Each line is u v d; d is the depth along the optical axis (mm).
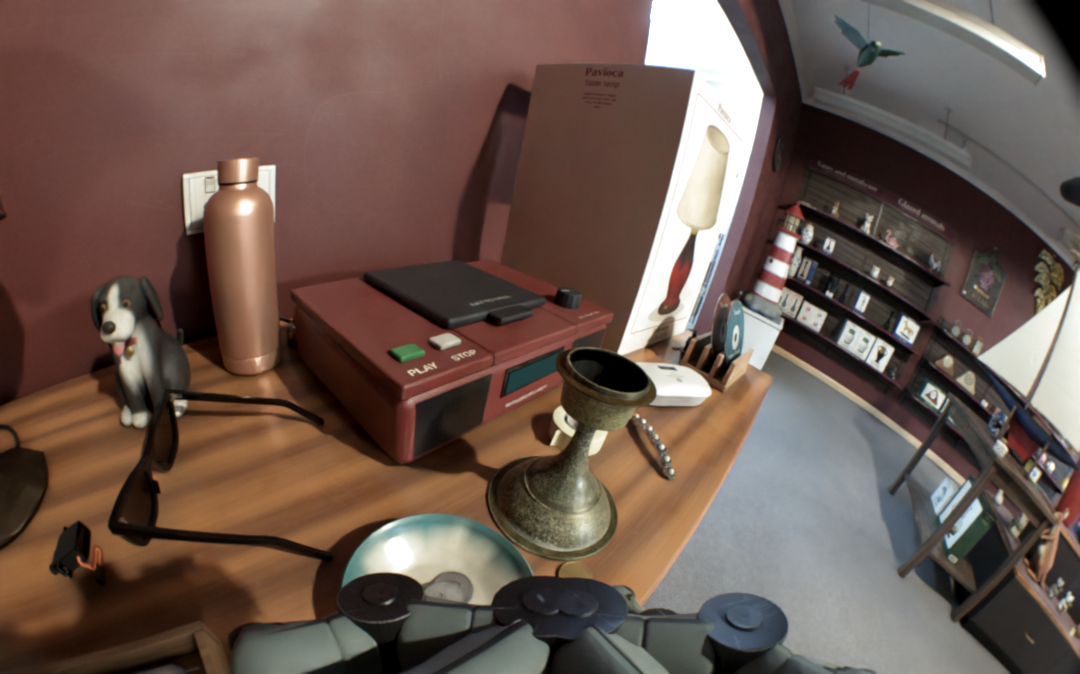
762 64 1188
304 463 280
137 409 258
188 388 308
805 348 2946
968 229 1243
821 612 881
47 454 200
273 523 229
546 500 255
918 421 2066
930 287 1746
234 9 225
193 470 246
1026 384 481
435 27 386
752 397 507
